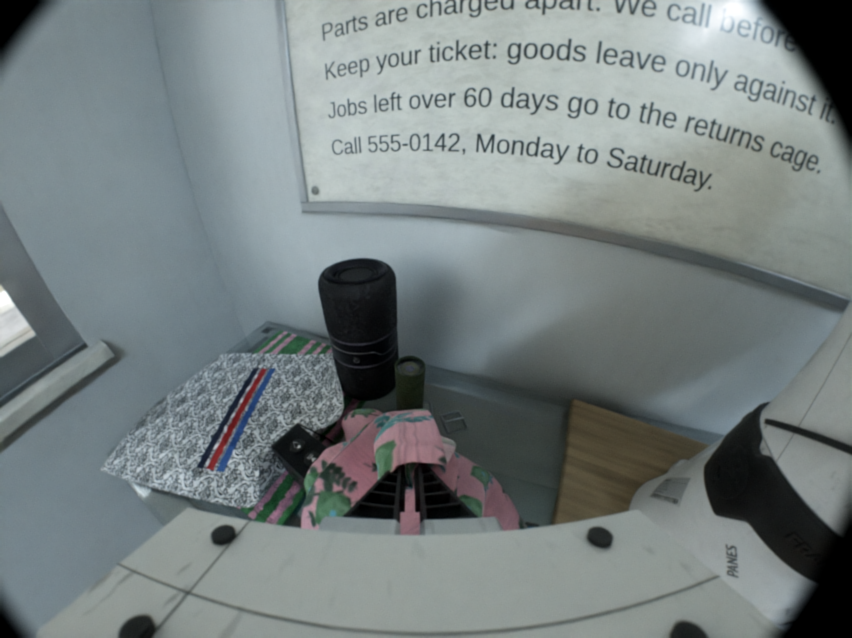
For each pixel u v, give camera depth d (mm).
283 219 357
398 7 165
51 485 244
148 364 390
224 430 284
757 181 128
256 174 329
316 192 303
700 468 142
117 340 335
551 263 255
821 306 138
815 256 124
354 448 190
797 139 97
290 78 231
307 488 169
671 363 249
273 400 324
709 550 107
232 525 57
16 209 178
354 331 253
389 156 251
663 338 240
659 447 236
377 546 54
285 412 309
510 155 210
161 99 294
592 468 230
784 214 127
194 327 467
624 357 273
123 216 305
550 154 196
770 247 144
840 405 57
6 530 176
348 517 80
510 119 193
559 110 174
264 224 376
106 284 305
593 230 213
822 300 131
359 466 181
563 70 155
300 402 322
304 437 202
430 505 96
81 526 279
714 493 115
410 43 182
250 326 559
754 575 77
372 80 212
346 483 167
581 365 303
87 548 283
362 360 276
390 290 249
